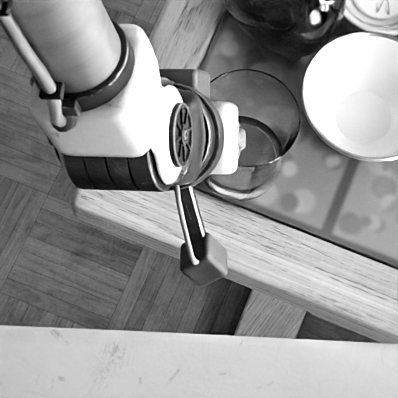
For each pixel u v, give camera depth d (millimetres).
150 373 548
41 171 1671
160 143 619
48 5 513
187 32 1017
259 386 548
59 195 1659
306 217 959
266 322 1544
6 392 542
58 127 581
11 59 1735
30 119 1701
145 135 602
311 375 551
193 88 737
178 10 1025
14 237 1633
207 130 718
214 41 1016
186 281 1621
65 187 1664
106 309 1601
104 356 550
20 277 1612
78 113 574
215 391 547
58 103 567
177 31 1017
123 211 953
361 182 973
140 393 545
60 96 562
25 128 1695
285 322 1542
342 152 927
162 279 1620
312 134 988
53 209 1651
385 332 933
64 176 1670
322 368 553
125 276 1619
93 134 595
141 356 551
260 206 961
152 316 1600
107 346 552
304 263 944
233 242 947
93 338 553
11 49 1741
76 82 564
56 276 1615
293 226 958
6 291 1604
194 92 701
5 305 1596
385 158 927
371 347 559
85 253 1629
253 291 1549
